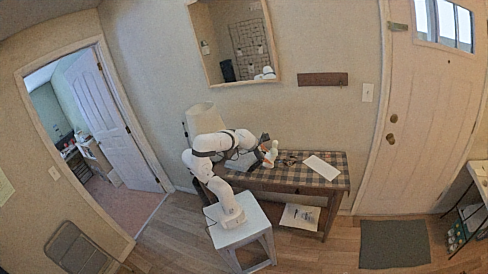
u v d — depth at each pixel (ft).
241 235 2.816
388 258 2.991
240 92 3.812
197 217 6.189
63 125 9.758
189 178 6.709
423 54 1.713
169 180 7.407
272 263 3.923
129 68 4.573
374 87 2.584
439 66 1.602
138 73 4.561
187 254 4.947
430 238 2.624
